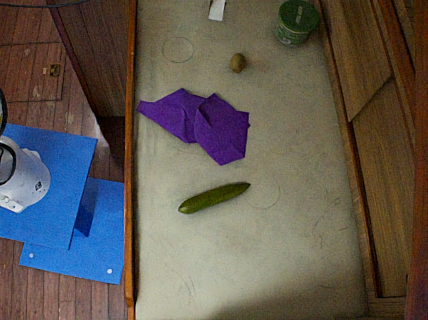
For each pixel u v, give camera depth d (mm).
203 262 856
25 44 2005
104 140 1852
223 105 984
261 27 1086
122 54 1431
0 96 796
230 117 972
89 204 1730
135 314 808
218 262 859
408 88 665
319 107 1012
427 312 251
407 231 721
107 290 1622
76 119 1878
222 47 1052
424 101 328
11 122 1846
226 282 845
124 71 1538
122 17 1240
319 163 958
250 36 1072
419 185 307
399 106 738
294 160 956
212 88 1006
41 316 1560
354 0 878
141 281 832
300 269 867
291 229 897
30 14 2074
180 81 1006
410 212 710
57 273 1628
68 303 1589
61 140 1137
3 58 1966
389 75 750
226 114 974
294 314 832
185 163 932
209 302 828
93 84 1611
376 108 829
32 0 2110
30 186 1006
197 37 1058
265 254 873
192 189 911
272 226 896
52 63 1975
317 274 865
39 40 2018
